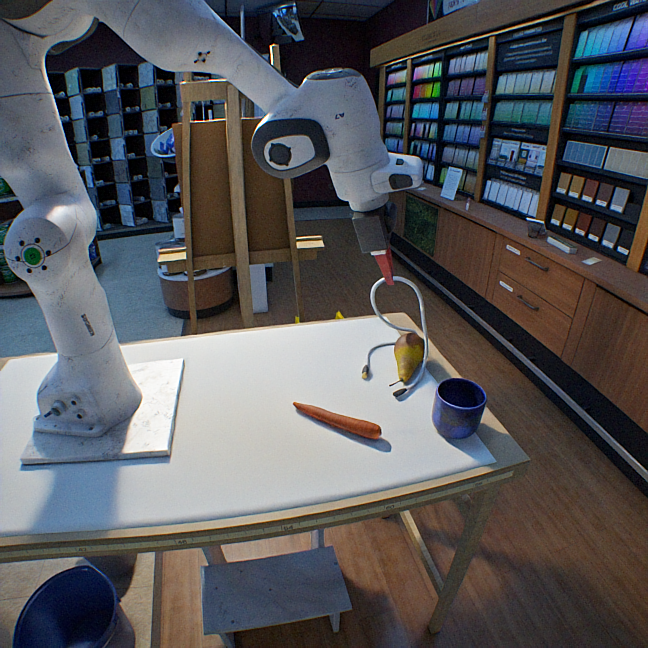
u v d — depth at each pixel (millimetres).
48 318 537
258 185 1351
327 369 833
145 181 4986
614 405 1630
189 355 870
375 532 1405
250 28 4782
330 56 5248
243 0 4006
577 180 2022
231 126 1094
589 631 1008
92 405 602
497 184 2774
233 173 1141
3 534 438
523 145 2437
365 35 5182
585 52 1739
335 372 824
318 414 685
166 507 517
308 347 909
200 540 500
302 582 991
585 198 1978
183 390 759
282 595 954
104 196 5096
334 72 443
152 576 1188
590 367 1736
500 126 2571
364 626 1083
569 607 1084
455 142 3169
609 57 1596
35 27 363
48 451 567
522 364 2311
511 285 2288
